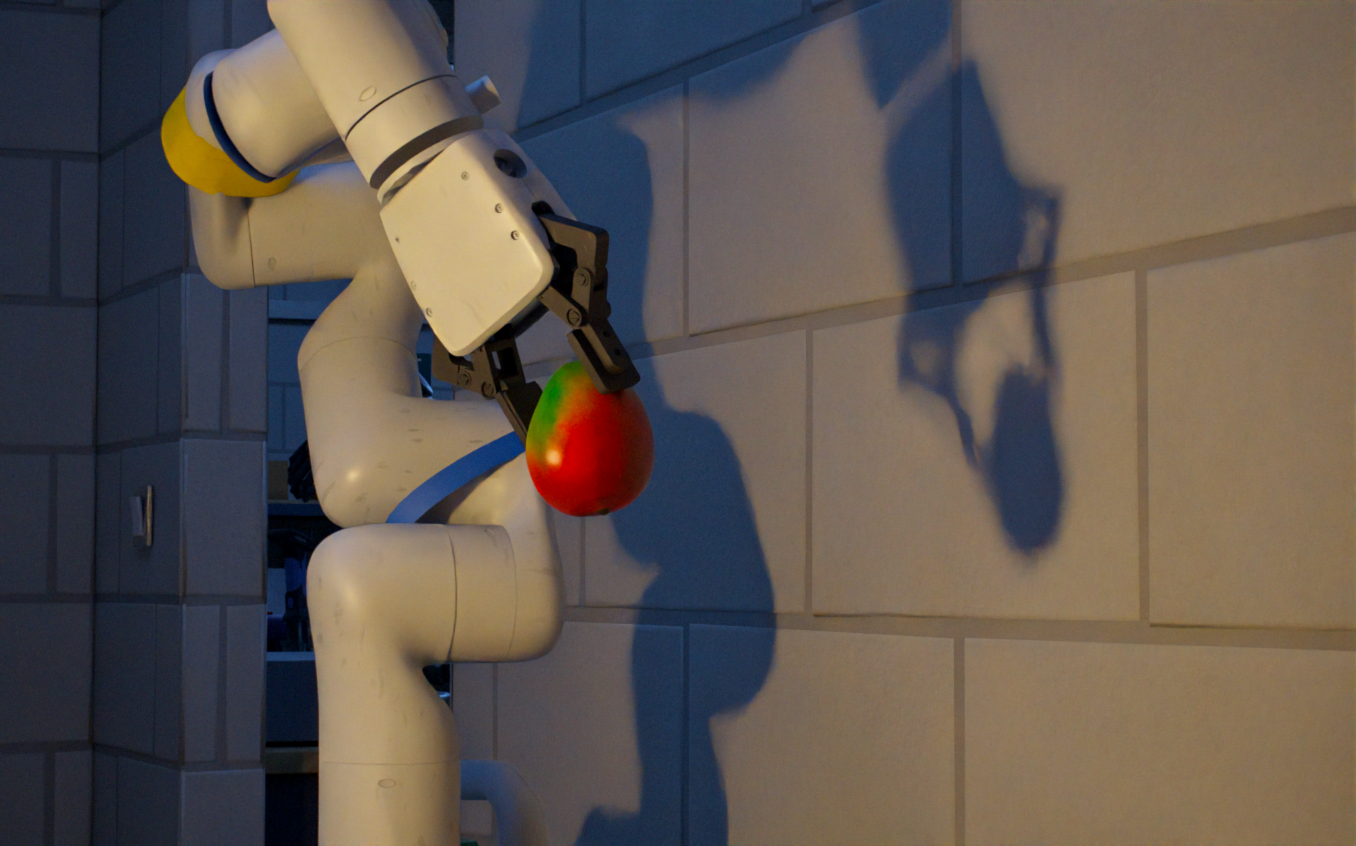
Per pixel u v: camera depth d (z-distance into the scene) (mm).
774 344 2185
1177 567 1676
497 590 1910
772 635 2177
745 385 2232
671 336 2366
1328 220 1555
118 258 4250
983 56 1900
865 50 2057
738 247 2247
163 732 3931
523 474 1972
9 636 4288
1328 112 1556
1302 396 1569
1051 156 1818
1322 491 1551
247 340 3913
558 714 2580
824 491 2101
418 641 1901
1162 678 1691
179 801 3846
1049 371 1815
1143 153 1721
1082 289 1782
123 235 4231
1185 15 1684
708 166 2303
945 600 1932
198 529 3873
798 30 2161
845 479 2071
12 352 4310
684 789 2325
